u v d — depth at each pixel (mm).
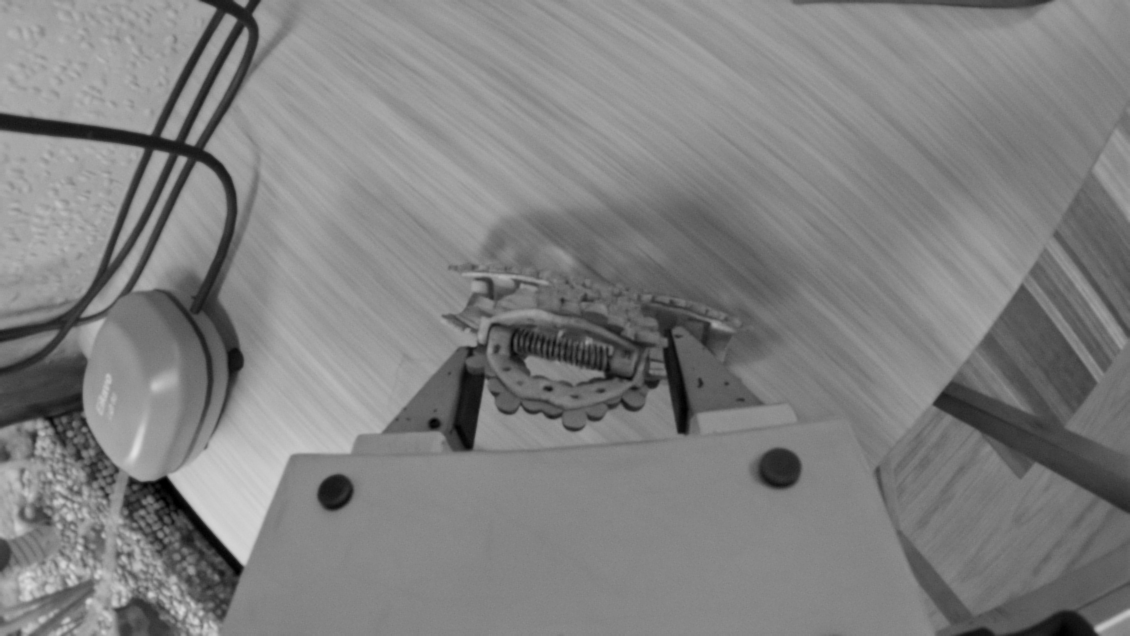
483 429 187
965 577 844
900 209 151
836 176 155
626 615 51
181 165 206
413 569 58
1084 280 740
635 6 161
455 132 178
